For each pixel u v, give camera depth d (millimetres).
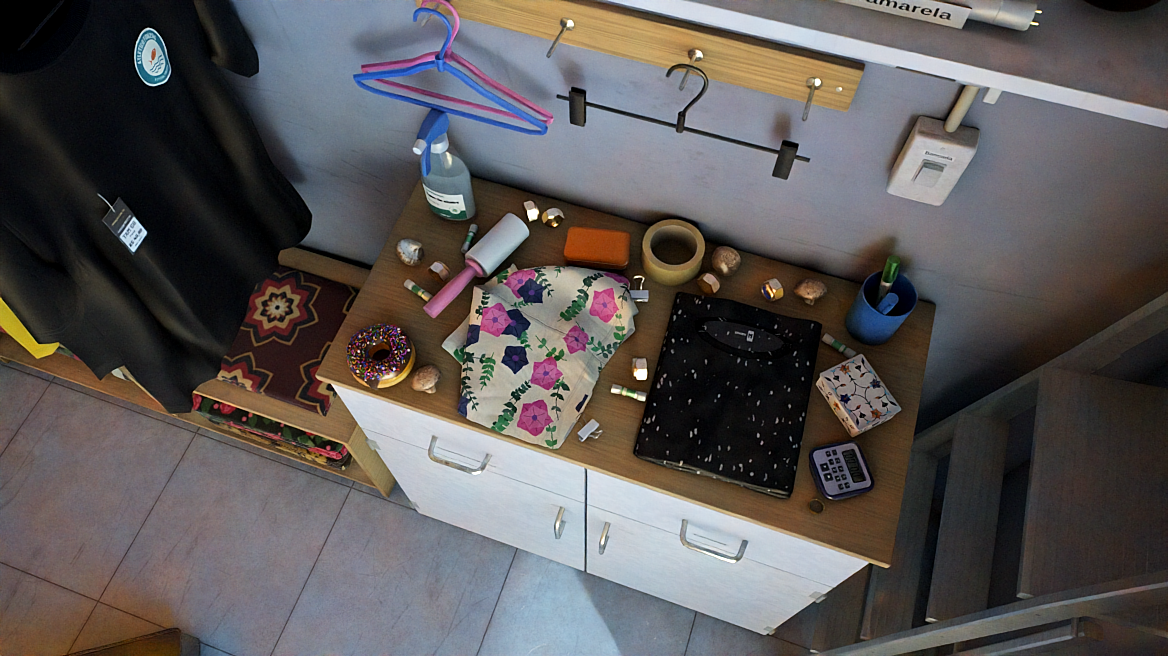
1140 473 1110
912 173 1059
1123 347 1116
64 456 2145
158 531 2053
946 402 1587
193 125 1256
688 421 1227
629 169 1303
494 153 1388
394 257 1385
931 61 713
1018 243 1154
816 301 1333
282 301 1870
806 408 1237
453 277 1365
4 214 969
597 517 1450
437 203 1369
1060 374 1198
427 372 1250
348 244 1876
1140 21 724
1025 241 1146
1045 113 957
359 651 1918
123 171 1133
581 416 1251
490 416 1249
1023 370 1411
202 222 1342
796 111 1083
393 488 2092
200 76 1232
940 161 1026
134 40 1086
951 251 1214
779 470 1190
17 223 989
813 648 1689
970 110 989
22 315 1040
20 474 2125
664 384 1252
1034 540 1094
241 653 1920
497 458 1342
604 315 1317
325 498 2083
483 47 1177
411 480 1697
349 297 1867
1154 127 925
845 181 1164
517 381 1269
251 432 2011
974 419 1414
